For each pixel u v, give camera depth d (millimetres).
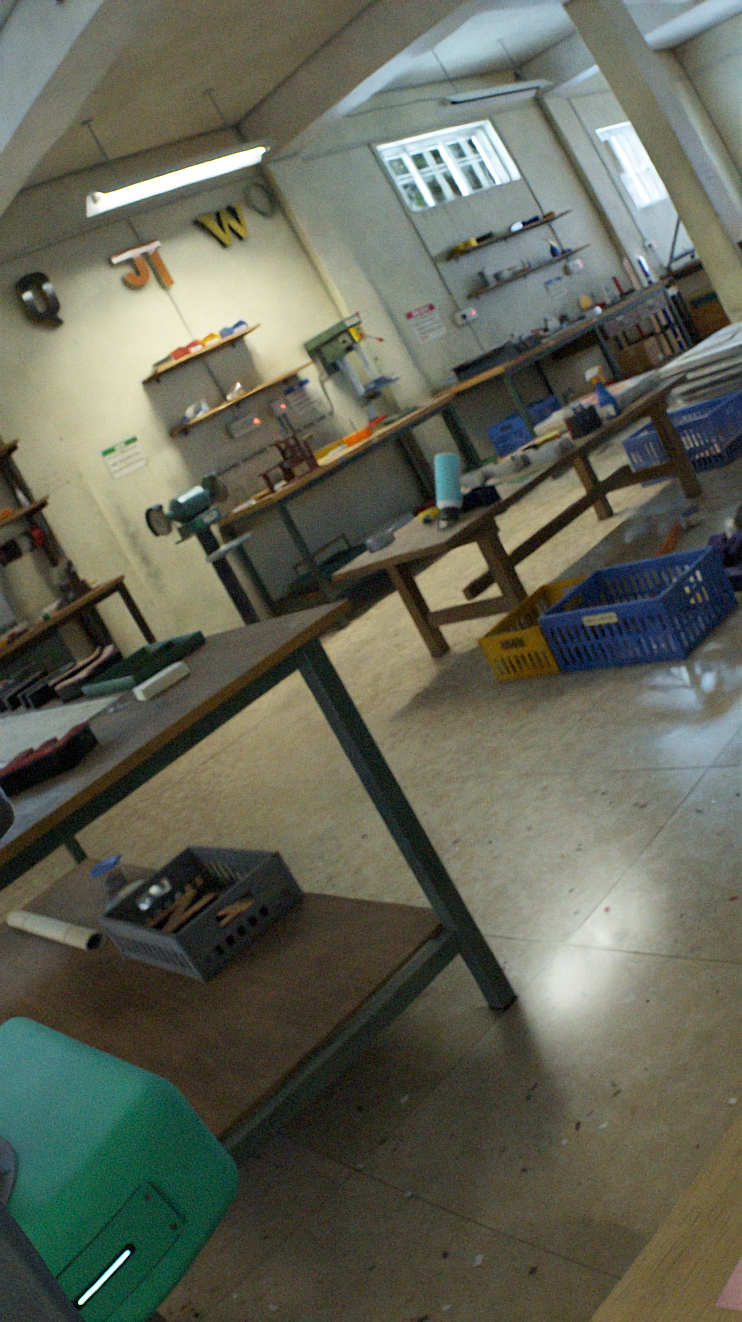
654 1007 1621
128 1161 518
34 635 4465
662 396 4322
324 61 5414
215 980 2019
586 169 8202
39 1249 465
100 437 5443
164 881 2589
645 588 3637
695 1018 1541
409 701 3829
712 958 1656
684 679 2767
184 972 2087
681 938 1755
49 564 5210
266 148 5433
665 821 2153
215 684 1547
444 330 7039
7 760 1858
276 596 6017
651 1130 1364
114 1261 489
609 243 8364
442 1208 1422
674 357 7572
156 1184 527
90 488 5384
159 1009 2011
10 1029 724
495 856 2406
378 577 6425
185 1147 553
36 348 5252
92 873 2807
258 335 6117
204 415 5602
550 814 2460
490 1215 1361
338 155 6651
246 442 5996
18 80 3401
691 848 2004
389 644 4753
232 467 5905
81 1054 636
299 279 6343
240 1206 1635
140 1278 498
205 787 4116
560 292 7857
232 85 5342
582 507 4382
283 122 5890
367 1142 1656
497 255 7475
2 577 5050
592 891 2053
